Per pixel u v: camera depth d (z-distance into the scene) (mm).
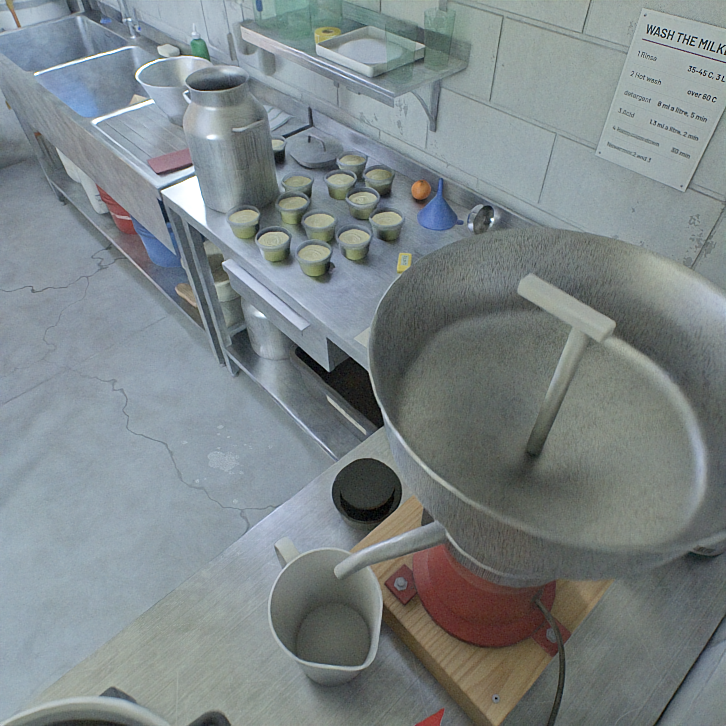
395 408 540
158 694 790
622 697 778
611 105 1146
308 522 959
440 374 585
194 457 2105
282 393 2049
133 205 2020
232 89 1373
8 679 1615
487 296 598
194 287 2040
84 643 1677
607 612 854
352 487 916
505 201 1496
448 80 1427
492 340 613
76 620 1721
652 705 771
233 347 2206
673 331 539
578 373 590
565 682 792
